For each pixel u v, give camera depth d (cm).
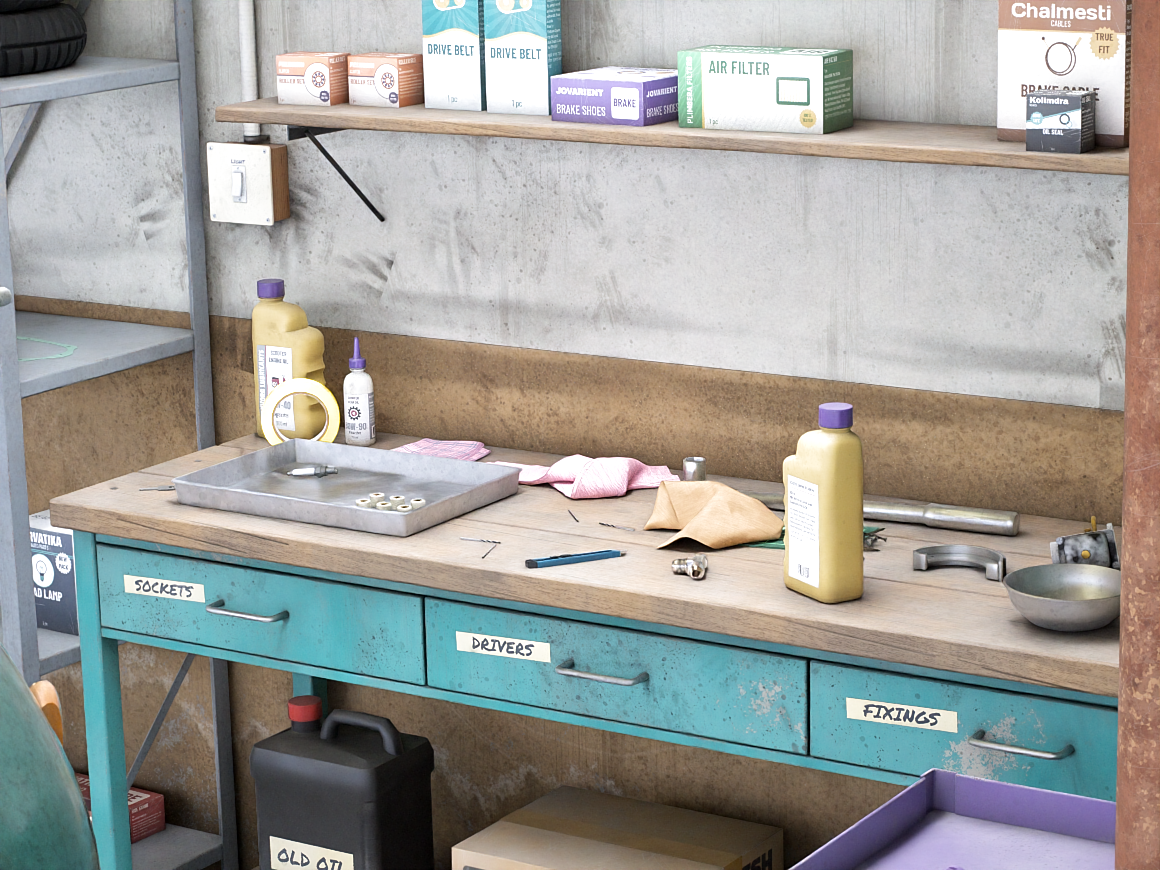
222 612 385.1
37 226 467.6
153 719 476.4
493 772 439.9
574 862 385.3
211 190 439.7
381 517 377.4
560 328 416.3
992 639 327.6
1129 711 221.5
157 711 475.5
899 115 380.1
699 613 345.9
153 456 464.2
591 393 415.7
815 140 363.1
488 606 366.3
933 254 381.6
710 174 397.5
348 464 413.3
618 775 427.2
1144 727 220.8
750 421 402.3
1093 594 337.1
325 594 379.8
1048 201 371.2
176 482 395.1
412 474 407.4
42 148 463.5
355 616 377.8
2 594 420.8
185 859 460.1
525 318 419.3
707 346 403.5
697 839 392.4
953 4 372.6
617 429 414.6
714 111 375.4
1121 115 348.5
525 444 423.9
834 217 388.5
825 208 388.9
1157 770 221.2
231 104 416.6
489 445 427.5
